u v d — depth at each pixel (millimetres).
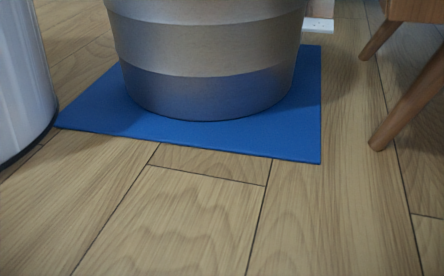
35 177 491
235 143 539
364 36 919
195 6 491
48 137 569
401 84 699
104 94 672
